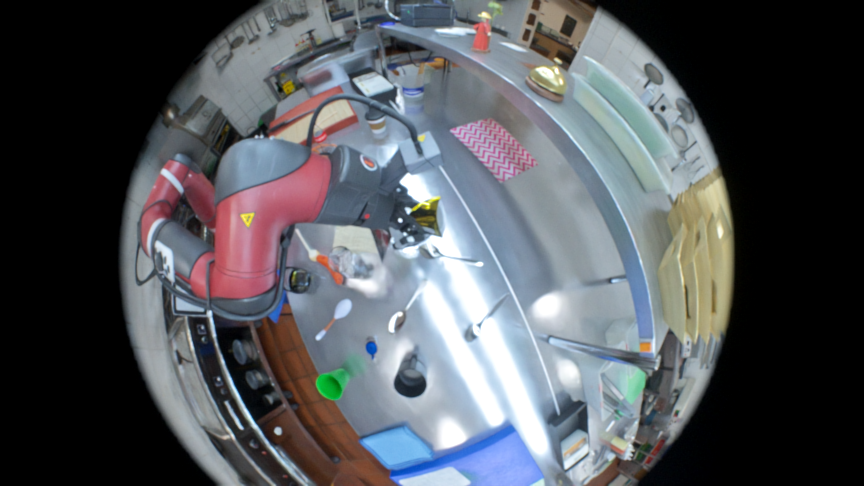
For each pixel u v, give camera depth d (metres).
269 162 0.115
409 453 0.430
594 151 0.202
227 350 1.006
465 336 0.523
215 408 0.329
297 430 0.864
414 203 0.357
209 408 0.321
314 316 0.545
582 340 0.529
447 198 0.628
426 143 0.189
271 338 1.275
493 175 0.652
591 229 0.618
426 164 0.195
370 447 0.429
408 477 0.374
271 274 0.164
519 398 0.493
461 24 0.392
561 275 0.579
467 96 0.764
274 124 0.696
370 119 0.596
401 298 0.562
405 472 0.392
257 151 0.104
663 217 0.188
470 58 0.259
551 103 0.224
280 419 0.797
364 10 1.177
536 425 0.462
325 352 0.523
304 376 1.222
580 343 0.380
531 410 0.479
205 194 0.232
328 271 0.576
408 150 0.192
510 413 0.481
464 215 0.616
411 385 0.497
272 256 0.160
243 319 0.144
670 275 0.122
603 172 0.193
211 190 0.255
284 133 0.666
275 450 0.527
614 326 0.498
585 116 0.227
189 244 0.110
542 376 0.508
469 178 0.646
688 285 0.076
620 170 0.199
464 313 0.555
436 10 0.267
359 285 0.568
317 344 0.527
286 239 0.193
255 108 1.225
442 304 0.560
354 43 0.580
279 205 0.141
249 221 0.120
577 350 0.379
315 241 0.595
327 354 0.521
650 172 0.165
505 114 0.739
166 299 0.452
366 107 0.739
